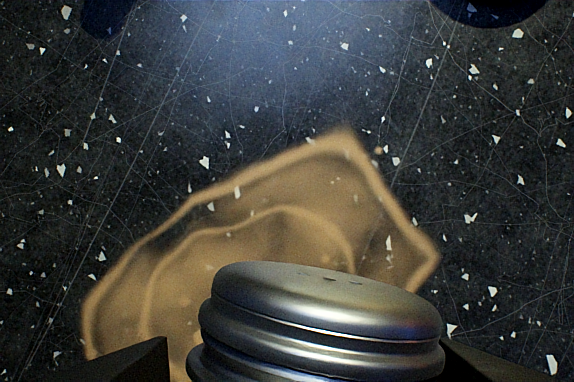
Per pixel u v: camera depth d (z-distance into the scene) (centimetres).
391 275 20.3
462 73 20.6
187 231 20.6
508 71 20.5
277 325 8.2
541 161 20.4
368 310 8.2
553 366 20.0
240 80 20.8
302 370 8.0
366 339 8.1
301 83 20.7
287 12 20.9
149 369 9.6
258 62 20.8
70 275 20.6
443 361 9.1
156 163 20.7
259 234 20.5
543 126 20.4
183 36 20.9
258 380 8.3
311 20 20.8
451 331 20.1
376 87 20.6
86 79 20.9
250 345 8.2
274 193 20.5
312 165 20.6
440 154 20.5
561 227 20.2
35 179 20.8
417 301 9.3
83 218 20.7
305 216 20.5
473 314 20.2
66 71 21.0
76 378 8.1
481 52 20.6
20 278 20.6
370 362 8.0
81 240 20.6
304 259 20.4
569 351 20.0
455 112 20.5
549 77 20.5
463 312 20.2
